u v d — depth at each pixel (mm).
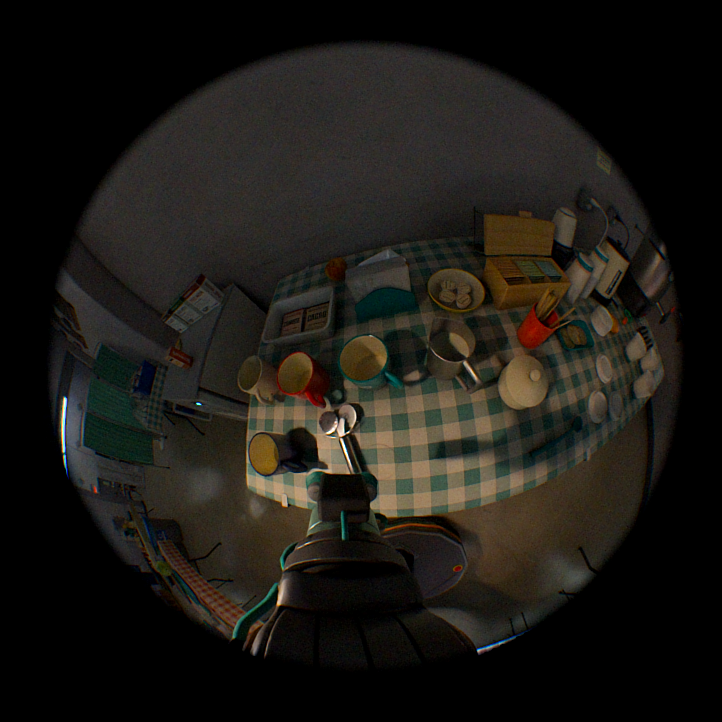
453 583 324
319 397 369
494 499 215
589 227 247
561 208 192
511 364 248
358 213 494
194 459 1293
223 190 303
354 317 463
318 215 487
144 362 778
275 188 364
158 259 402
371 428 342
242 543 800
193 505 1037
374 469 306
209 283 500
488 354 334
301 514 890
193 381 428
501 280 308
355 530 70
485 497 224
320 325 457
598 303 253
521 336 308
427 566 427
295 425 384
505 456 245
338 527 76
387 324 429
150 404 771
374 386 326
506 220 255
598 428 162
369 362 393
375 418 348
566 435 195
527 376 221
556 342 286
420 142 250
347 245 614
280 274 706
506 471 232
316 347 457
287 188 374
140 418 799
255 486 339
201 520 937
